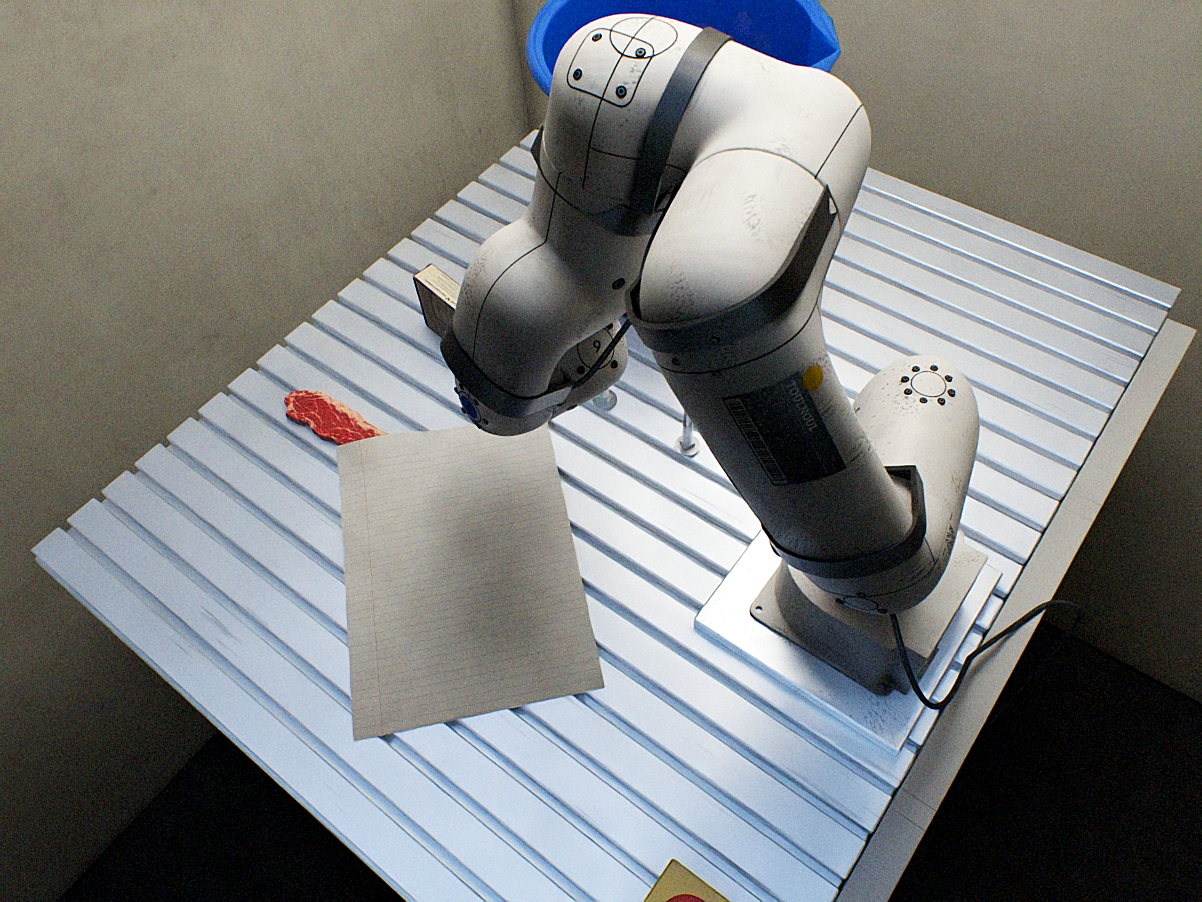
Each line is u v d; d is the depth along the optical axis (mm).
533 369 561
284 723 776
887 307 981
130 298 1109
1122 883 1461
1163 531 1372
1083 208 1090
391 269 1058
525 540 846
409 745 747
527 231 535
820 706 739
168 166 1068
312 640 804
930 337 953
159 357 1184
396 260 1073
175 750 1602
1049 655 856
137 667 1424
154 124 1030
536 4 1385
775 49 904
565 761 732
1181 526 1344
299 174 1231
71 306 1051
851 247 1033
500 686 769
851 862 678
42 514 1150
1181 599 1449
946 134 1130
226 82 1079
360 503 880
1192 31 895
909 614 688
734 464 453
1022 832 1511
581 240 512
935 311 972
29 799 1366
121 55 964
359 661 790
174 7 986
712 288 382
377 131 1310
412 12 1260
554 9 860
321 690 778
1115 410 891
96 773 1461
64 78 928
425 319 994
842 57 1141
